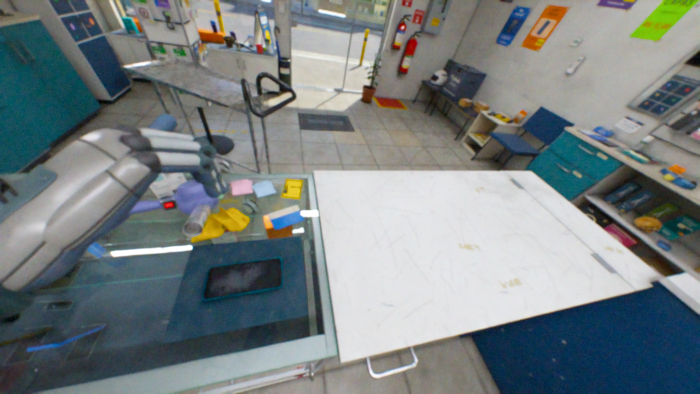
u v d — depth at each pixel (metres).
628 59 1.879
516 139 2.603
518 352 1.048
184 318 0.391
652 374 0.655
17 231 0.102
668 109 1.678
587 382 0.802
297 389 1.024
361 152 2.625
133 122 2.274
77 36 2.025
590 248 0.721
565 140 2.007
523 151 2.382
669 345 0.624
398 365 1.159
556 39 2.376
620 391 0.721
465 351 1.263
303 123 2.884
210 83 1.226
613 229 1.869
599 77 2.057
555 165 2.079
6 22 1.493
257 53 2.971
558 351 0.888
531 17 2.612
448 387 1.128
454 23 3.458
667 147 1.697
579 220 0.824
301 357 0.389
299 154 2.375
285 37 3.163
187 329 0.381
